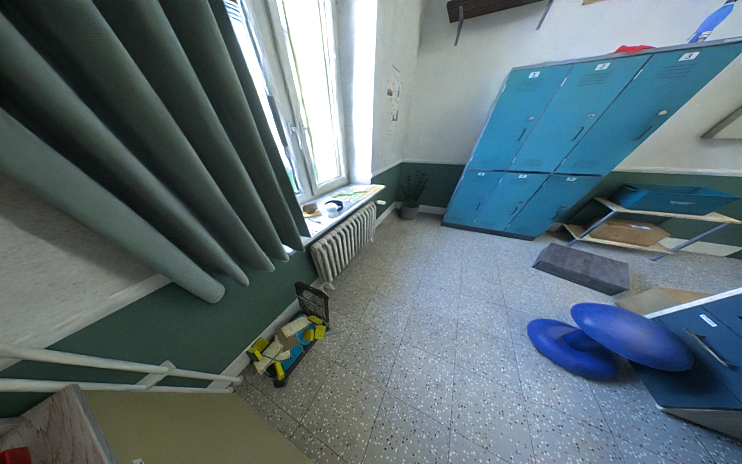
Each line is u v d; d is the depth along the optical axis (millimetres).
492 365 960
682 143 1344
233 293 761
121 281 452
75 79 292
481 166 1655
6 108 261
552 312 1218
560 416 785
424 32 1509
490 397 847
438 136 1978
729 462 668
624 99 1093
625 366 938
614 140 1218
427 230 2239
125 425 361
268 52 744
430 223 2400
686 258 1650
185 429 445
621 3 1096
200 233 406
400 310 1266
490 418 786
